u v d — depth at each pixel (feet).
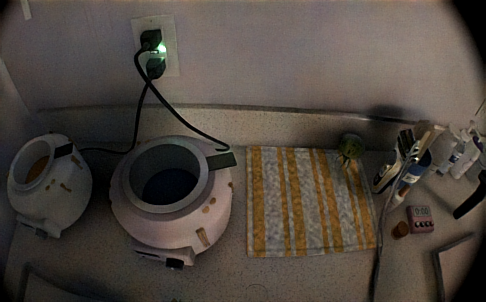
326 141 1.613
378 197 1.419
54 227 1.090
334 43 1.092
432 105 1.314
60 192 1.050
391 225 1.279
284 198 1.413
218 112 1.445
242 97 1.419
